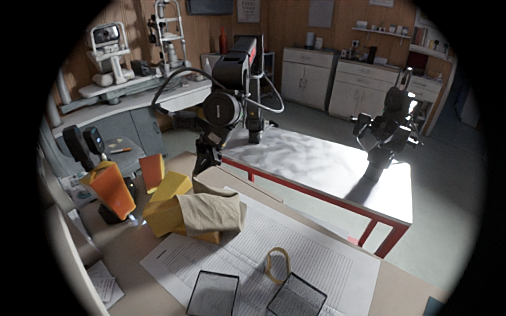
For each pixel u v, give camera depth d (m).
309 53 2.724
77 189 0.705
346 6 2.393
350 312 0.360
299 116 2.928
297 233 0.508
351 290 0.394
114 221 0.511
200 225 0.433
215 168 0.717
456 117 3.270
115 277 0.400
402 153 2.190
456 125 2.959
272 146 0.886
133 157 1.181
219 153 0.453
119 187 0.457
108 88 1.440
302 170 0.753
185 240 0.486
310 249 0.472
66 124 1.299
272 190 1.693
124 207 0.484
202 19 2.295
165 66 1.691
